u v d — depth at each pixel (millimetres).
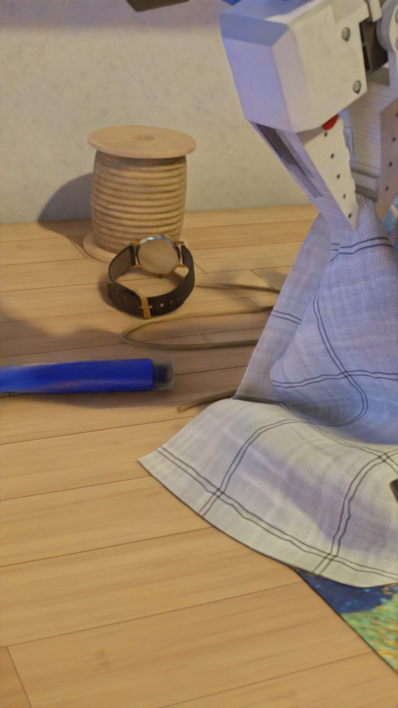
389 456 376
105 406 486
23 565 372
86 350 539
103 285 622
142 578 371
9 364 517
